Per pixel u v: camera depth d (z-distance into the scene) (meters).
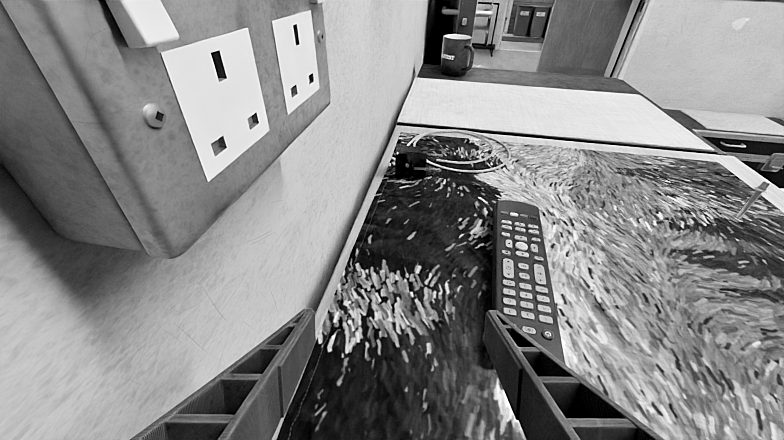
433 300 0.308
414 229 0.389
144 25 0.071
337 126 0.357
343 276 0.328
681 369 0.261
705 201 0.457
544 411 0.082
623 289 0.323
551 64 3.917
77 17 0.064
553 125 0.663
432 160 0.529
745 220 0.423
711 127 1.818
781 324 0.298
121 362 0.130
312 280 0.337
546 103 0.771
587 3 3.524
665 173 0.517
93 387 0.120
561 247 0.372
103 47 0.070
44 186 0.088
